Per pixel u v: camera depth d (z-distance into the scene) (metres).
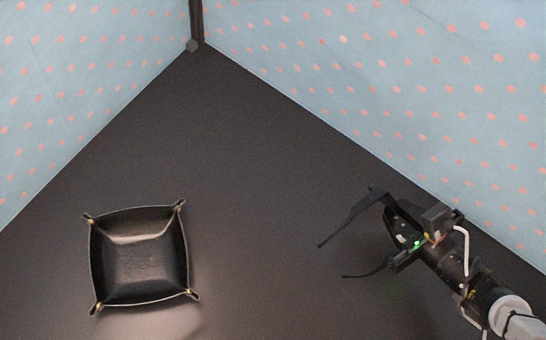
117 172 1.081
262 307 0.985
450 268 0.857
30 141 0.944
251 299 0.991
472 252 1.043
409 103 0.934
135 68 1.090
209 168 1.093
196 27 1.154
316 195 1.079
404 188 1.093
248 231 1.043
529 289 1.016
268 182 1.086
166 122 1.131
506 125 0.820
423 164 1.035
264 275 1.010
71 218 1.038
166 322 0.967
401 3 0.781
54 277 0.989
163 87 1.165
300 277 1.011
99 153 1.096
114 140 1.110
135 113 1.137
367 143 1.106
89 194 1.060
